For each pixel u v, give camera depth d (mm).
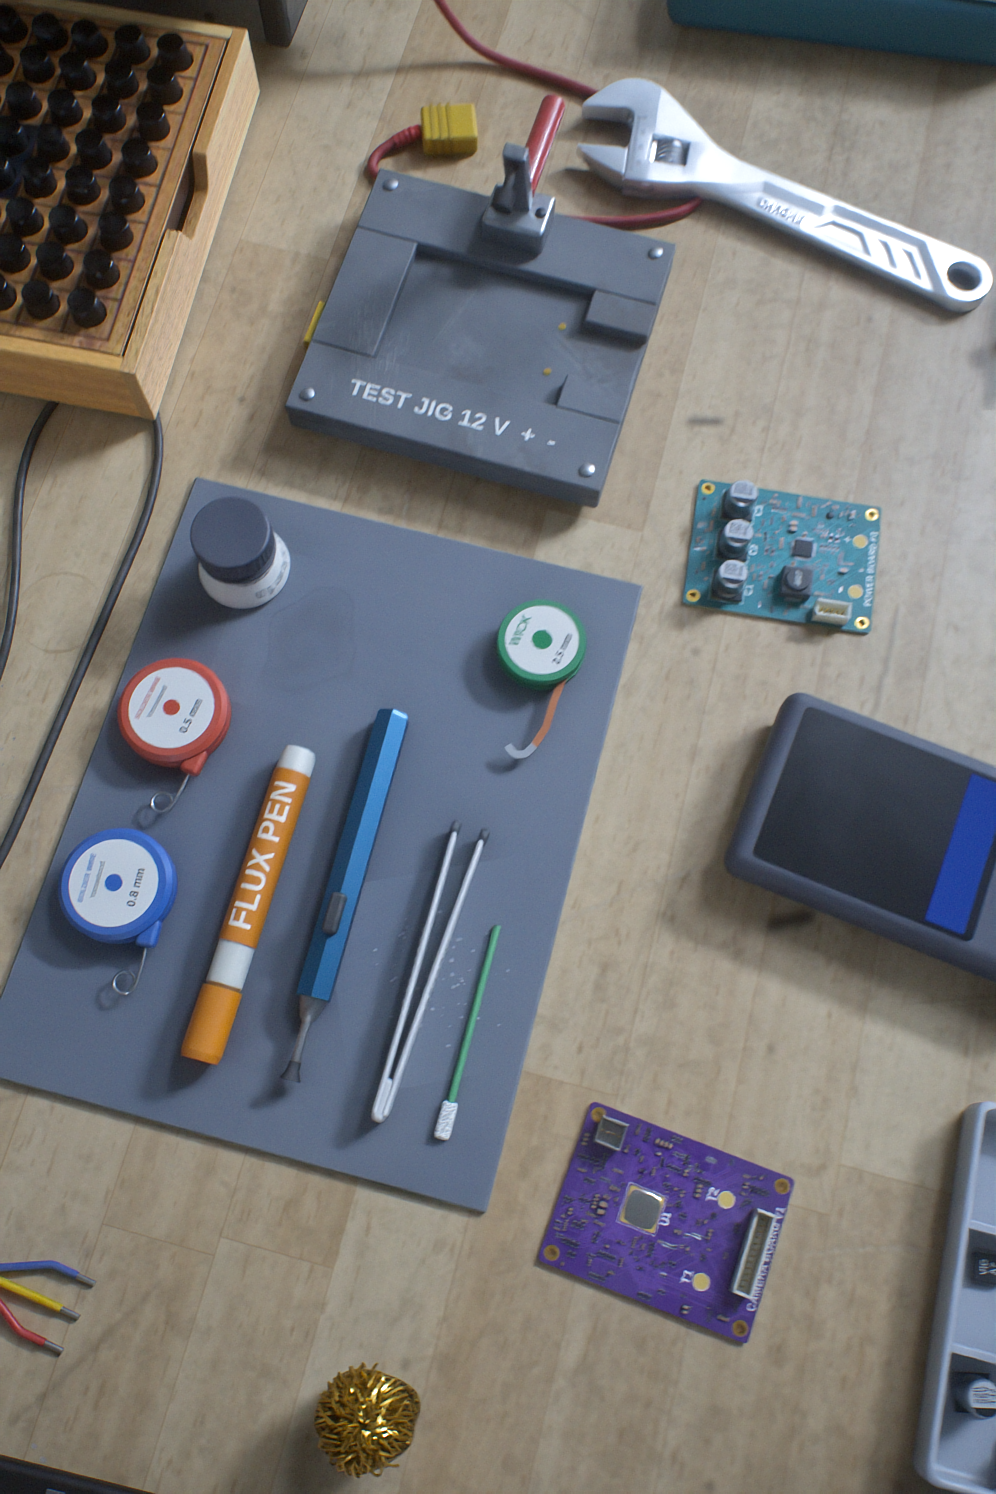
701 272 597
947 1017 496
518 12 641
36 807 516
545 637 526
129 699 514
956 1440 450
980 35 613
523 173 529
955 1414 452
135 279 544
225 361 579
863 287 595
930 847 492
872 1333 463
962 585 551
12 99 560
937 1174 479
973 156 619
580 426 546
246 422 570
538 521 557
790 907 508
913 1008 497
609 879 511
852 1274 468
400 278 567
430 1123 479
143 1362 456
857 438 572
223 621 538
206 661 533
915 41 621
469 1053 487
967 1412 450
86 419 569
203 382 575
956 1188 472
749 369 581
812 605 545
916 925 483
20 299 541
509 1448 450
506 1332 461
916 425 574
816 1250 471
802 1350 461
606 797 521
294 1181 475
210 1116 479
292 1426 451
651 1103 485
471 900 504
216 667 532
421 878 507
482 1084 484
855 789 498
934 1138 483
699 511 558
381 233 575
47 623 540
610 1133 478
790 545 554
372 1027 489
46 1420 450
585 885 510
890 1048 493
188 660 521
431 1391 455
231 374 577
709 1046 492
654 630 543
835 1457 451
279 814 499
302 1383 455
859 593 547
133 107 571
